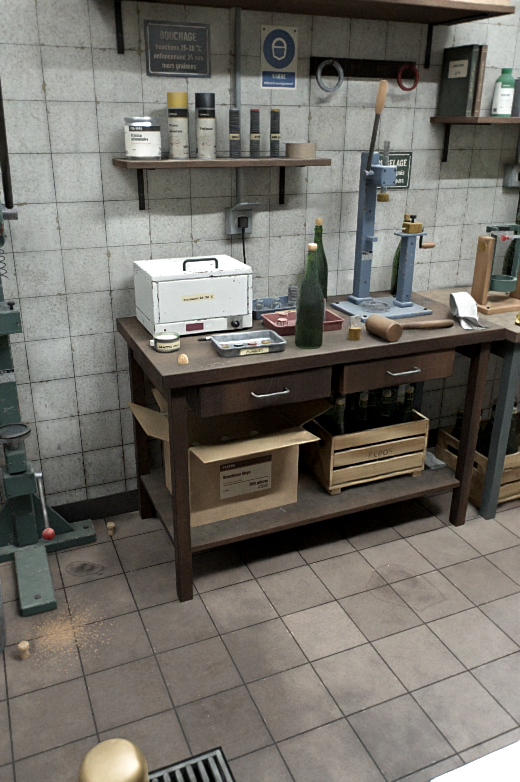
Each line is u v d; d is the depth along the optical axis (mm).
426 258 2806
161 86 2144
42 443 2406
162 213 2289
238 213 2345
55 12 1955
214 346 2030
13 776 1584
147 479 2505
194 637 2015
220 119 2257
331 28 2301
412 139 2580
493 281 2537
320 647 1981
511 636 2032
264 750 1656
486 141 2722
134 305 2364
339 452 2361
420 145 2604
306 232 2537
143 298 2159
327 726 1723
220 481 2196
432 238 2783
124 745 331
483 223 2863
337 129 2440
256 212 2426
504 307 2513
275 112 2198
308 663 1922
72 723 1724
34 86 2000
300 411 2334
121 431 2516
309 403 2357
